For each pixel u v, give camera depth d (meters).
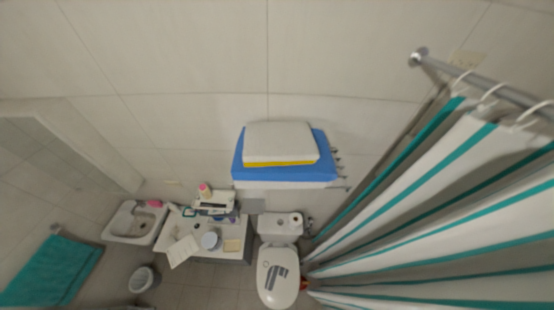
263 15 0.362
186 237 1.051
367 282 0.691
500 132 0.231
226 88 0.510
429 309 0.277
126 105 0.556
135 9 0.345
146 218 1.222
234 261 1.217
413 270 0.452
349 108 0.553
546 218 0.172
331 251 1.025
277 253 1.294
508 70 0.412
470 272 0.309
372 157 0.749
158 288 1.383
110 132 0.662
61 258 0.749
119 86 0.498
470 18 0.333
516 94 0.211
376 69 0.446
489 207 0.206
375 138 0.655
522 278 0.205
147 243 1.002
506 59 0.390
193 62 0.447
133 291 1.177
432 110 0.539
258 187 0.515
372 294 0.489
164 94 0.524
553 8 0.294
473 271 0.304
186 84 0.498
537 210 0.168
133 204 1.200
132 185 0.856
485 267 0.286
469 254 0.294
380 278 0.608
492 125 0.226
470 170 0.296
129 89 0.508
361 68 0.447
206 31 0.387
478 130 0.239
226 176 0.902
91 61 0.433
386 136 0.645
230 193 0.985
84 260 0.867
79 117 0.576
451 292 0.281
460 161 0.294
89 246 0.899
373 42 0.394
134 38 0.393
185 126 0.633
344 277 0.883
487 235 0.237
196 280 1.456
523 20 0.320
